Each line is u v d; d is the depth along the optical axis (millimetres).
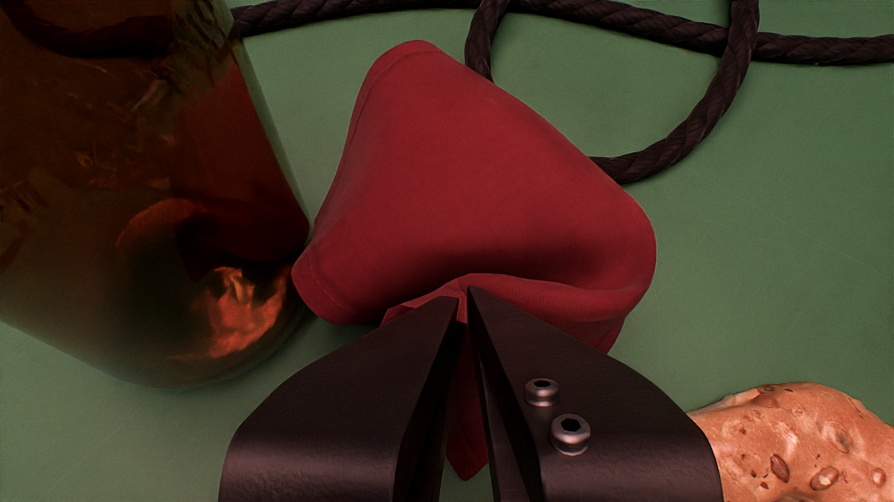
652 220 238
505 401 93
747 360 218
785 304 226
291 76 262
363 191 164
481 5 256
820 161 250
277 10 263
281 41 269
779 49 261
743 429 181
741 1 257
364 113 181
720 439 181
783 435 181
